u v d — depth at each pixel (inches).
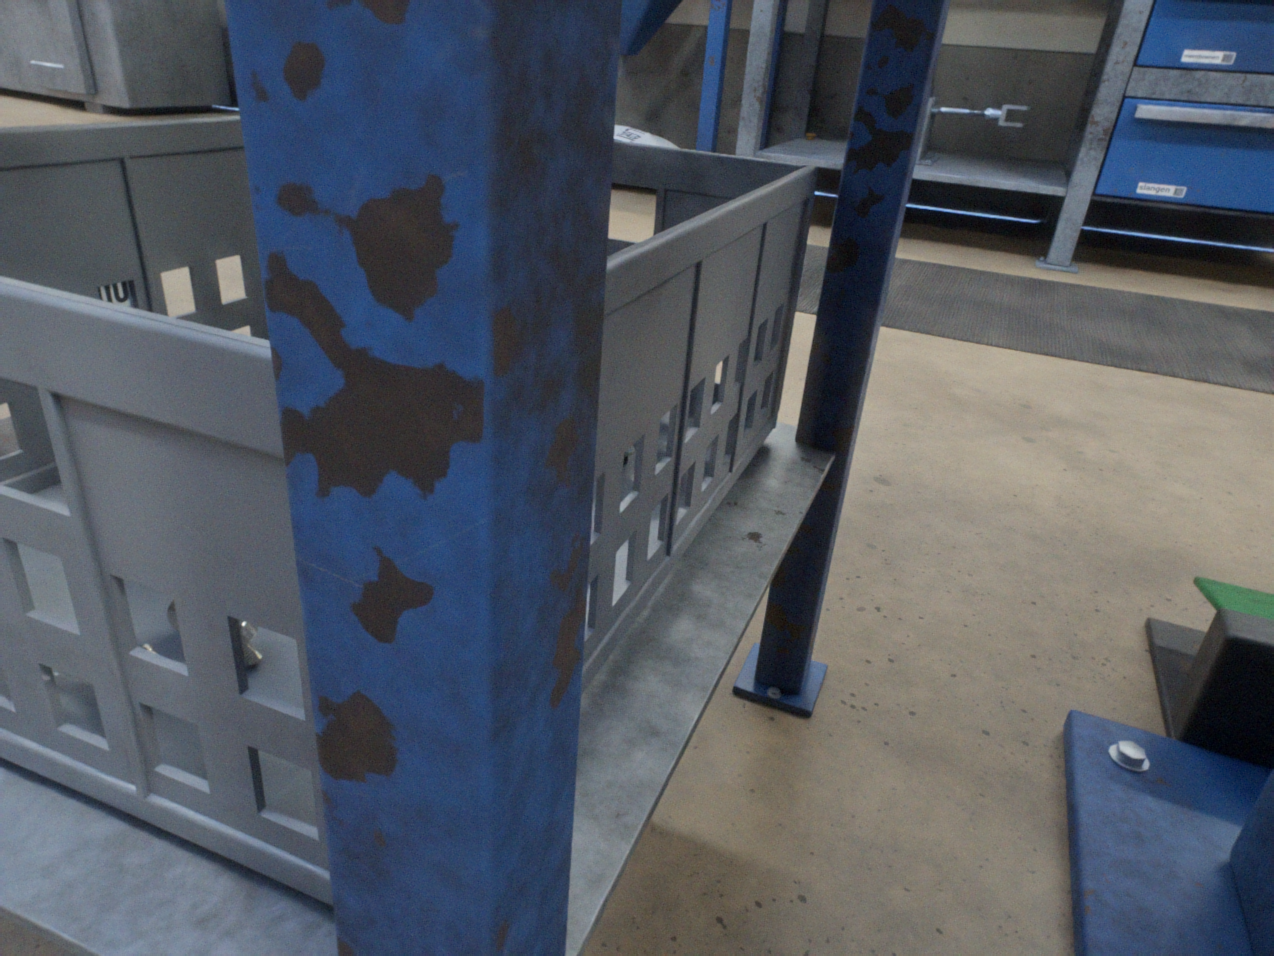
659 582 15.39
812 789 22.91
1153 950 18.77
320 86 3.97
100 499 8.43
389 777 5.82
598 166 4.80
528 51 3.88
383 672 5.42
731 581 16.57
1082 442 45.37
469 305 4.13
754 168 19.96
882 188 19.44
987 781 23.68
